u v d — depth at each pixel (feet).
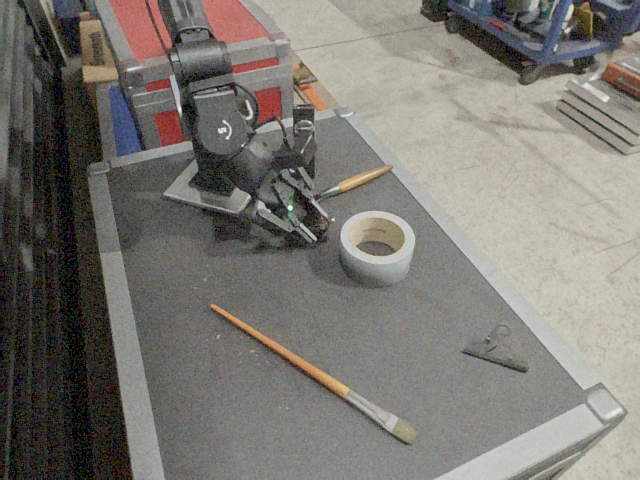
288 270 2.211
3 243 3.585
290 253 2.286
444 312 2.052
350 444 1.659
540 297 4.636
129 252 2.283
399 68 7.962
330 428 1.698
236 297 2.100
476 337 1.966
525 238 5.197
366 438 1.674
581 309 4.541
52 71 7.602
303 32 8.944
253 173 2.054
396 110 7.033
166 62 2.808
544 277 4.813
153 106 2.943
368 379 1.830
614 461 3.579
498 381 1.830
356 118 3.123
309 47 8.498
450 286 2.152
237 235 2.368
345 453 1.638
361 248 2.312
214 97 1.773
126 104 3.851
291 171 2.317
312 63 8.068
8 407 2.824
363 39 8.748
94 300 4.572
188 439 1.668
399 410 1.746
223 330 1.980
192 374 1.840
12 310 3.302
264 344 1.935
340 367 1.865
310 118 2.396
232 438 1.671
